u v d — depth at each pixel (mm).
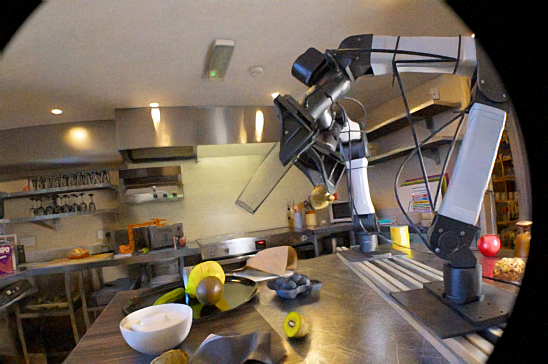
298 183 3123
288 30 1421
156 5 1110
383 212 2847
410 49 391
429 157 2116
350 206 879
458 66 356
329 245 2888
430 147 2112
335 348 402
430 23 1347
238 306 615
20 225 2295
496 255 715
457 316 340
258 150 2927
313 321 516
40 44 1171
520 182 2113
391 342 388
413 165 2395
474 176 353
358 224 873
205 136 2344
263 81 2024
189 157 2770
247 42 1502
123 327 453
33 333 1595
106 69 1557
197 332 527
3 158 2062
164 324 447
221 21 1291
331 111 625
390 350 366
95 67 1511
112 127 2351
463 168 361
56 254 2370
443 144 2033
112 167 2525
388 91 2384
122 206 2576
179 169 2411
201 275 725
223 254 2217
